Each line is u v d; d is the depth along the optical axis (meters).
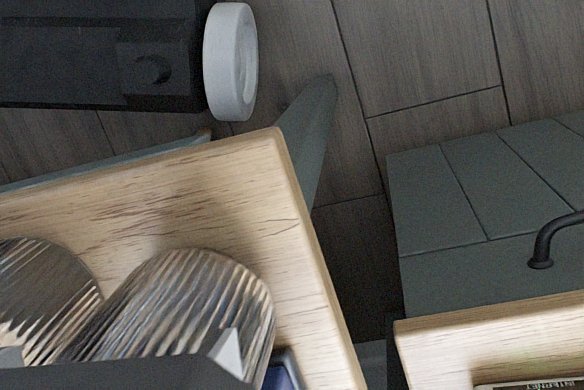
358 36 0.944
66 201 0.286
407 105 0.975
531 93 0.942
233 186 0.271
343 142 1.014
